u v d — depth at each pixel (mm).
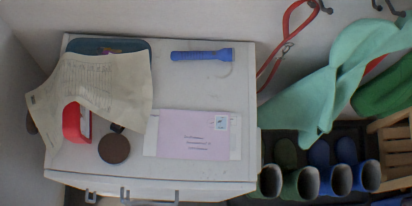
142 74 975
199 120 940
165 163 894
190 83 987
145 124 915
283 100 1173
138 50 1021
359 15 904
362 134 1751
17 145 1090
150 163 893
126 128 930
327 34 997
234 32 1003
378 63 1066
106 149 892
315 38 1019
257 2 870
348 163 1620
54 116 923
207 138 920
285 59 1148
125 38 1017
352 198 1633
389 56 1117
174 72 999
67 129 816
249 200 1638
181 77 994
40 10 946
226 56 990
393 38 765
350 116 1749
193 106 960
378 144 1752
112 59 1001
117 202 1626
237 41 1050
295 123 1200
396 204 1384
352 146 1704
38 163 1266
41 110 960
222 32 1006
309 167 1376
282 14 913
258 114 1376
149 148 907
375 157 1723
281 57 1038
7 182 1004
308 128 1093
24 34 1075
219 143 915
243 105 963
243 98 971
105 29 1020
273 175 1467
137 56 1004
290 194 1426
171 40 1039
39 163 1276
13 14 972
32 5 925
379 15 900
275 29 981
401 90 1022
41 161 1297
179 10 916
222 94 975
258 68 1217
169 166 891
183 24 976
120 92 944
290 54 1115
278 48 1004
